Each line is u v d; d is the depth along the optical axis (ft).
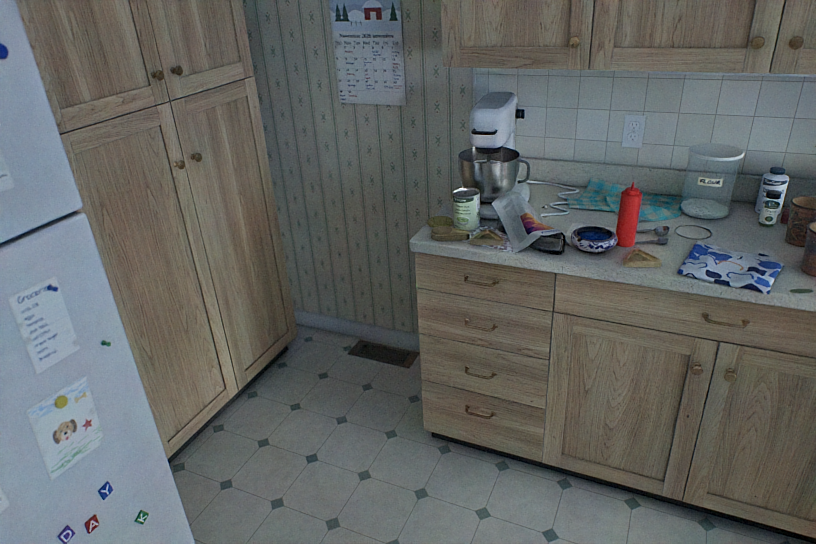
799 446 5.443
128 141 5.998
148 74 6.064
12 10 3.726
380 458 7.445
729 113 6.166
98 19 5.496
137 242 6.293
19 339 4.094
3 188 3.839
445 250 5.910
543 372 6.227
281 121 8.564
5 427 4.099
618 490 6.815
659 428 5.978
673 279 5.084
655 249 5.571
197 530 6.639
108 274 5.991
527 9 5.580
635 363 5.758
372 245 8.896
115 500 5.090
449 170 7.806
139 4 5.841
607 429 6.249
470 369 6.622
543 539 6.303
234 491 7.103
